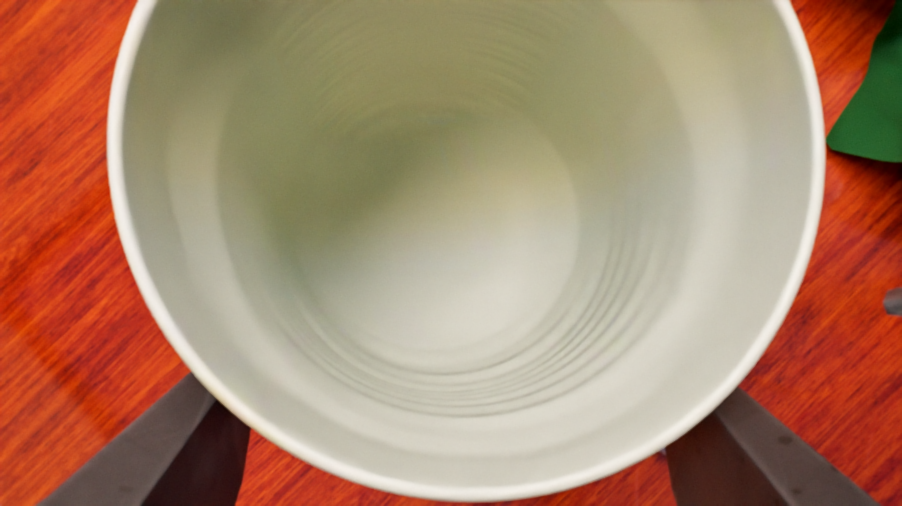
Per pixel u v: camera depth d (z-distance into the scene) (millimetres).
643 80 114
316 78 131
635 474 445
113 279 491
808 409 439
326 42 121
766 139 93
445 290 169
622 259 133
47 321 492
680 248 108
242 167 114
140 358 483
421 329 166
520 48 135
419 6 123
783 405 441
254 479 468
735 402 98
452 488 78
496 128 168
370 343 159
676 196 112
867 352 439
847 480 85
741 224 97
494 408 108
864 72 456
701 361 89
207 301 91
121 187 79
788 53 87
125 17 510
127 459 84
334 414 93
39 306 494
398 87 161
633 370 99
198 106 97
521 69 144
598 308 135
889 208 446
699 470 101
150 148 87
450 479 81
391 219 170
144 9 81
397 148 170
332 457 78
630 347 104
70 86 509
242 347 92
